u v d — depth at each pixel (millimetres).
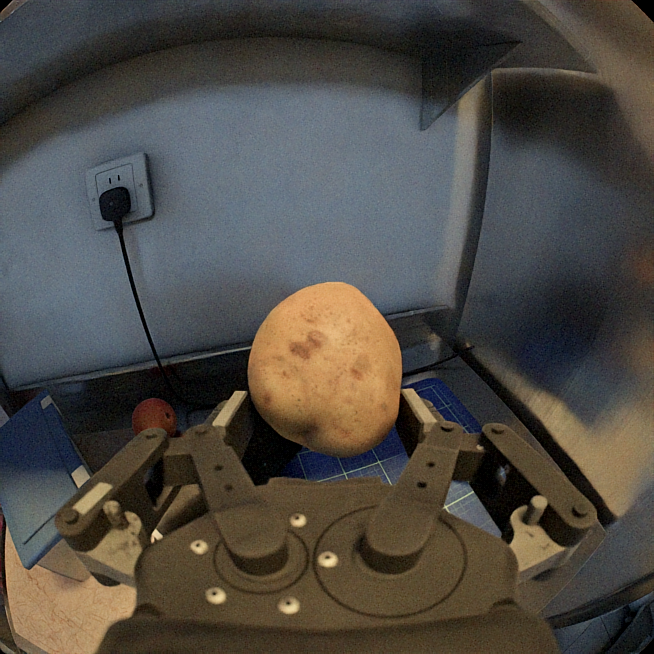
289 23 196
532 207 336
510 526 53
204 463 69
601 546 201
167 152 292
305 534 53
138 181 276
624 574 118
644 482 162
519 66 205
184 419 431
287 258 432
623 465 210
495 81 290
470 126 383
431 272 533
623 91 95
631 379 215
